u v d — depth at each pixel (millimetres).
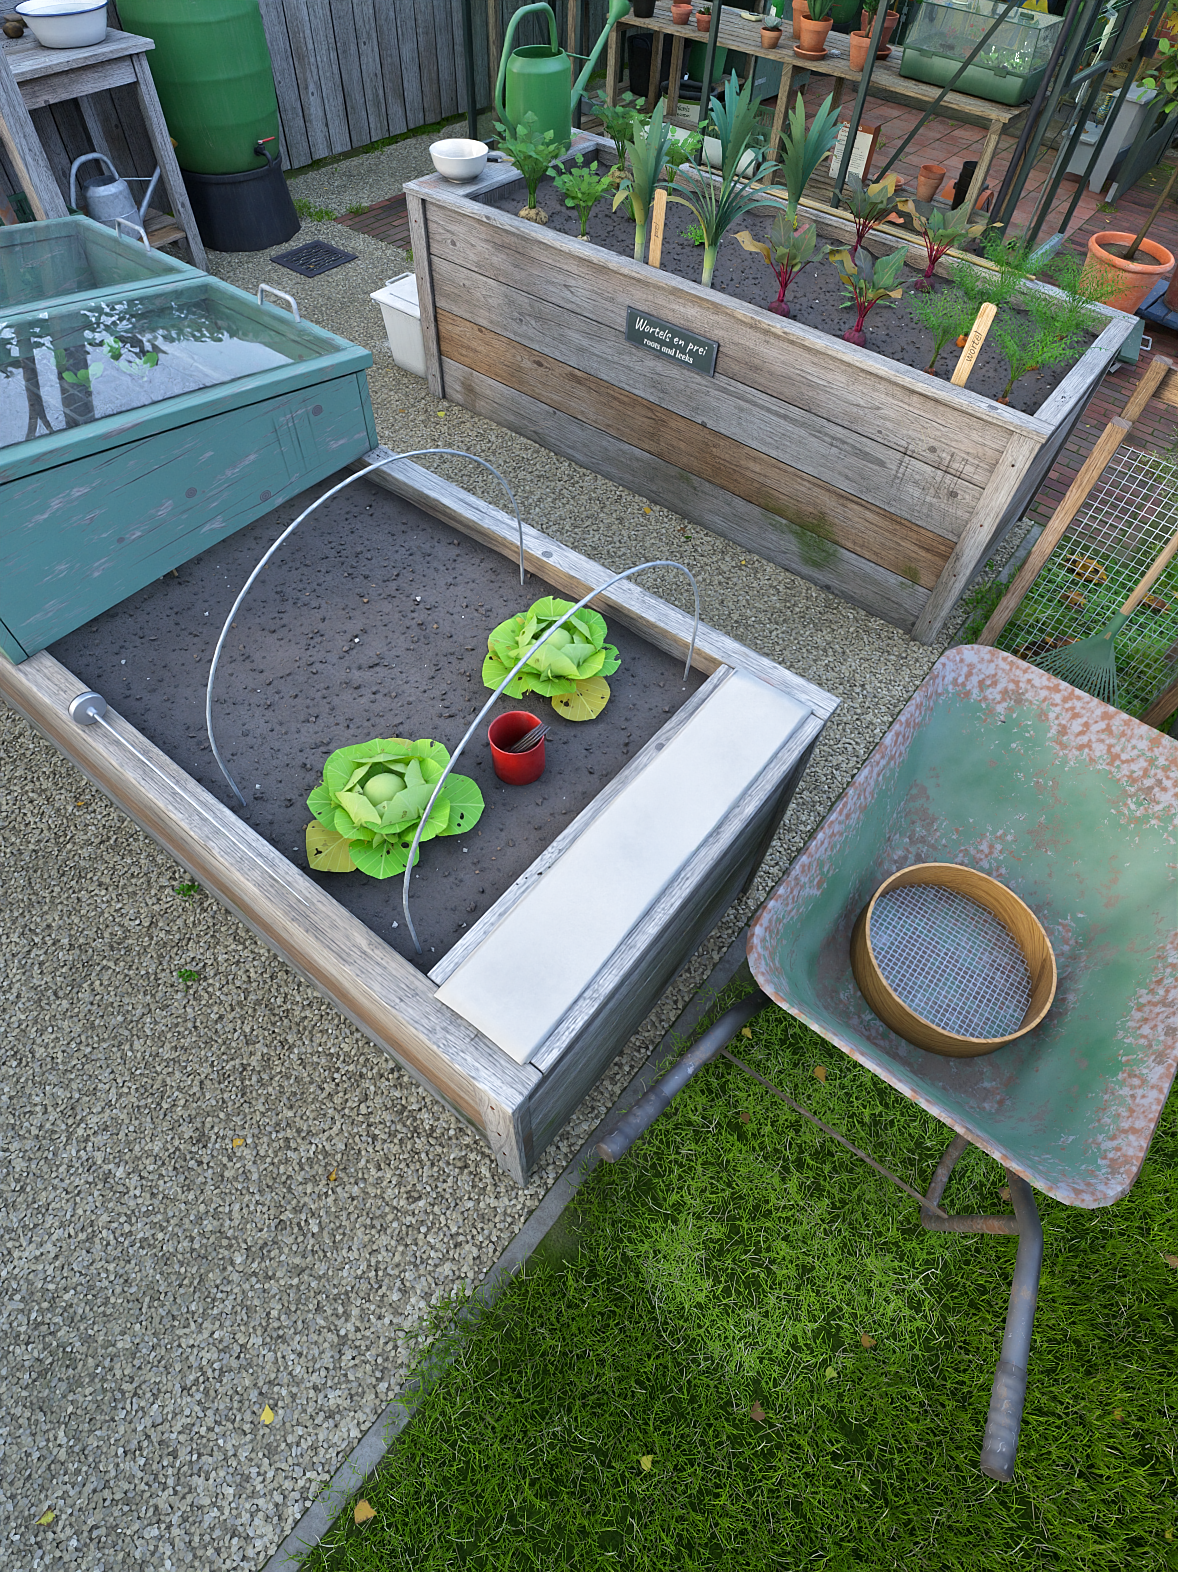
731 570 2571
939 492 2091
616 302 2327
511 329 2643
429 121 4770
